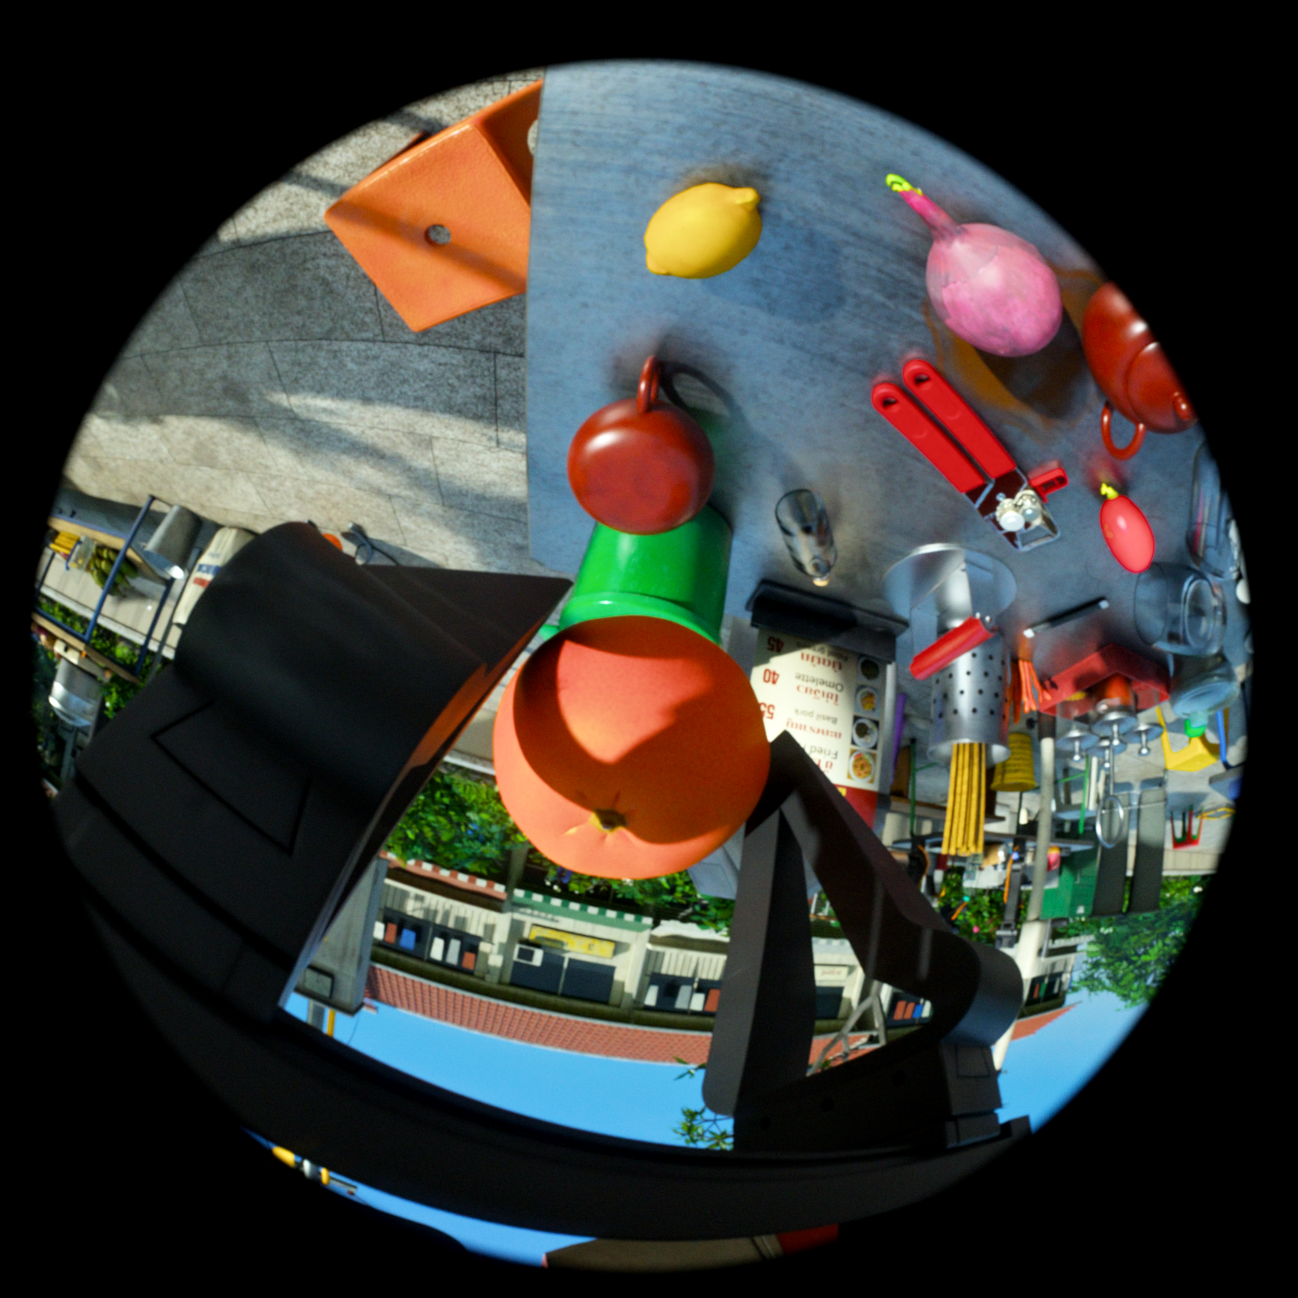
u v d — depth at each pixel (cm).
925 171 14.3
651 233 20.0
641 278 26.0
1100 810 45.6
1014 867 165.0
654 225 19.6
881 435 33.1
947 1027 5.0
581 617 42.8
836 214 18.9
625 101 14.5
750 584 55.6
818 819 9.4
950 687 51.0
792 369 30.1
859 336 26.2
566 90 13.8
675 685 8.7
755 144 16.0
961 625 41.9
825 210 18.9
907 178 15.2
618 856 9.6
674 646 9.1
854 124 13.2
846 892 7.9
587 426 32.3
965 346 23.9
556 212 21.9
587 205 21.4
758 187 18.6
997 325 16.3
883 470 36.1
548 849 9.9
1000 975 5.4
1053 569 39.0
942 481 35.1
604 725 8.5
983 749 50.3
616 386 34.8
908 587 48.4
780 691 53.6
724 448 38.6
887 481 37.0
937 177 14.4
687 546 42.7
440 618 5.5
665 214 18.8
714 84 12.8
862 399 30.7
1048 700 56.2
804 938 9.3
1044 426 26.4
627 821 9.2
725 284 25.3
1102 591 38.6
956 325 18.4
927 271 18.0
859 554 46.4
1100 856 225.7
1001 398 26.1
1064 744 53.1
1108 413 20.6
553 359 33.2
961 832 47.0
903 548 43.8
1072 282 15.9
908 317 23.7
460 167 32.8
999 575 42.3
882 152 14.3
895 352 26.4
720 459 39.8
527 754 9.1
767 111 13.9
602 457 32.1
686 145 16.9
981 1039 5.2
